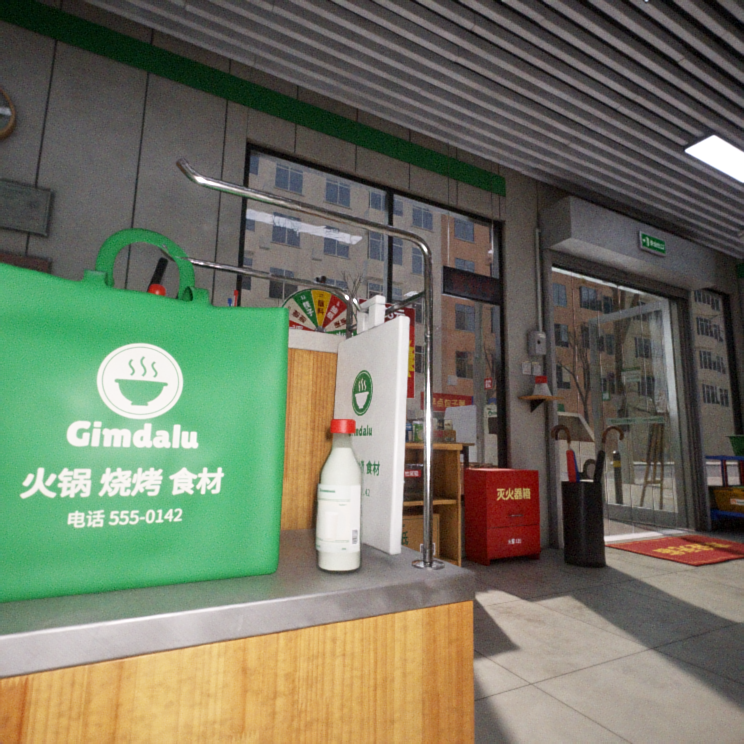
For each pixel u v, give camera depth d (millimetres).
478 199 3496
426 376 586
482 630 1815
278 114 2798
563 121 3143
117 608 392
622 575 2667
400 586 486
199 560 471
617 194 4015
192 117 2561
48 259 2142
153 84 2485
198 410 492
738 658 1617
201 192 2531
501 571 2695
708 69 2697
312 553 606
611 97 2908
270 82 2810
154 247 2383
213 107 2624
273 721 411
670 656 1621
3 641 334
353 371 714
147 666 373
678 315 4598
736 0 2267
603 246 3643
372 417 641
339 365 764
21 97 2192
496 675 1457
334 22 2487
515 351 3476
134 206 2370
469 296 3226
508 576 2593
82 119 2302
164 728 373
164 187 2444
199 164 2546
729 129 3171
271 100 2788
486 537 2830
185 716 380
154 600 413
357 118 3079
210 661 394
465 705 504
